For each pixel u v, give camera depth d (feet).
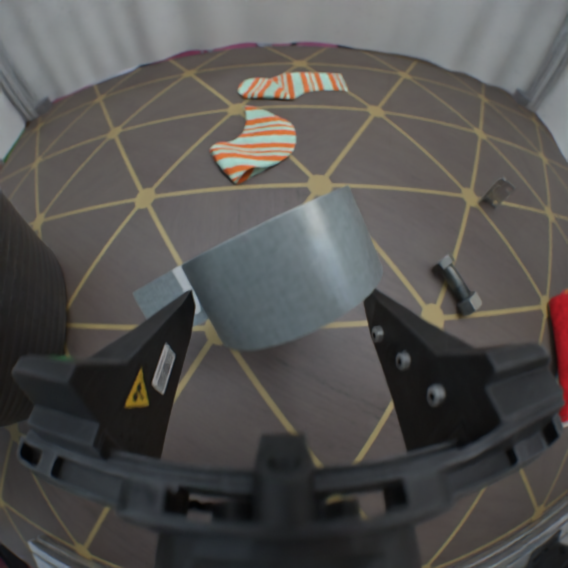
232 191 0.994
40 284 0.671
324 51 1.378
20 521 0.523
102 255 0.930
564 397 0.613
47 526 0.553
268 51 1.377
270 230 0.291
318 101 1.168
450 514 0.616
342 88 1.203
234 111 1.149
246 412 0.767
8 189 1.120
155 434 0.281
